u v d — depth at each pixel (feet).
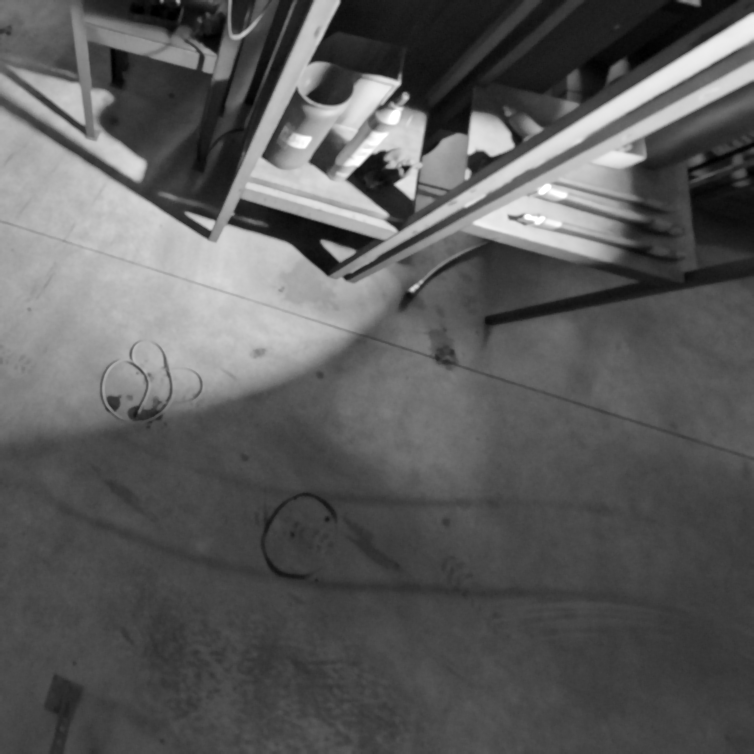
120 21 2.519
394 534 2.692
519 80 2.535
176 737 2.357
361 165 2.366
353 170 2.426
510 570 2.631
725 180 2.834
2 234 3.371
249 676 2.449
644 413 2.946
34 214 3.432
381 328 3.135
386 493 2.770
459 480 2.798
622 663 2.479
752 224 3.439
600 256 2.032
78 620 2.533
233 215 3.439
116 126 3.724
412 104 2.585
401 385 2.999
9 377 3.002
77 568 2.621
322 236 3.381
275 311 3.174
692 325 3.156
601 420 2.929
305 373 3.023
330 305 3.192
